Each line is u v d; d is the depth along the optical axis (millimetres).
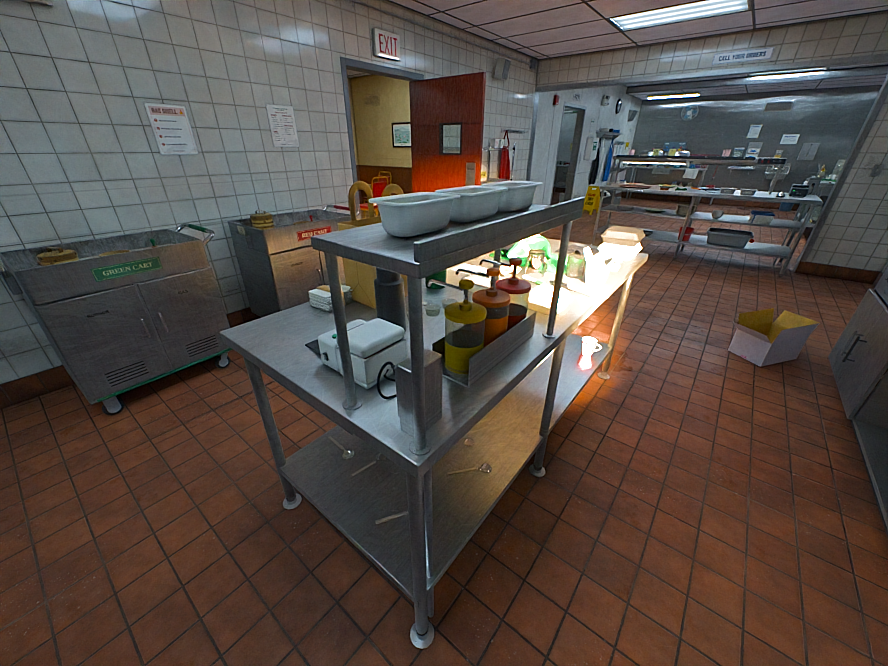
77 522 1499
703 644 1140
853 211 4056
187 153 2466
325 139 3211
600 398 2253
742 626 1183
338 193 3475
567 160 11942
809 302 3667
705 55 4342
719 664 1096
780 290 3973
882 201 3901
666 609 1225
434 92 3717
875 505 1586
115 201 2258
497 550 1402
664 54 4568
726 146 9394
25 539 1433
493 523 1502
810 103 8248
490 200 812
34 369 2198
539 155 6401
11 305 2048
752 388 2353
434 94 3725
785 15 3608
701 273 4498
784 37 3913
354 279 1372
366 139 8277
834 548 1415
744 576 1321
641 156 5065
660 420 2073
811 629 1176
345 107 3266
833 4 3326
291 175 3070
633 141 10615
